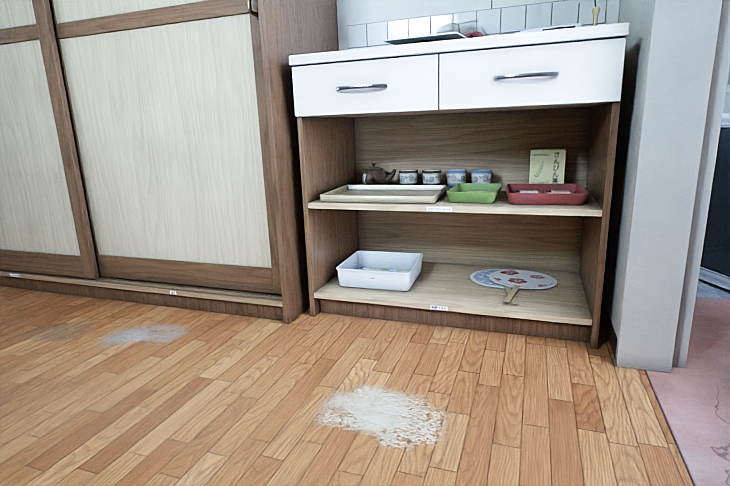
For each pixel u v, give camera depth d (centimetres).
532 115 164.2
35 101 173.4
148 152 165.3
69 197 178.4
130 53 157.8
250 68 143.9
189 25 147.6
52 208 184.0
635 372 118.9
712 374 116.7
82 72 166.9
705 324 144.4
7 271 200.7
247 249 160.7
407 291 157.4
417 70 128.1
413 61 127.9
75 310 175.8
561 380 116.6
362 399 111.5
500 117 167.9
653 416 101.3
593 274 132.9
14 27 167.4
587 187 158.8
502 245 178.7
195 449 96.3
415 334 145.1
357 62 133.2
